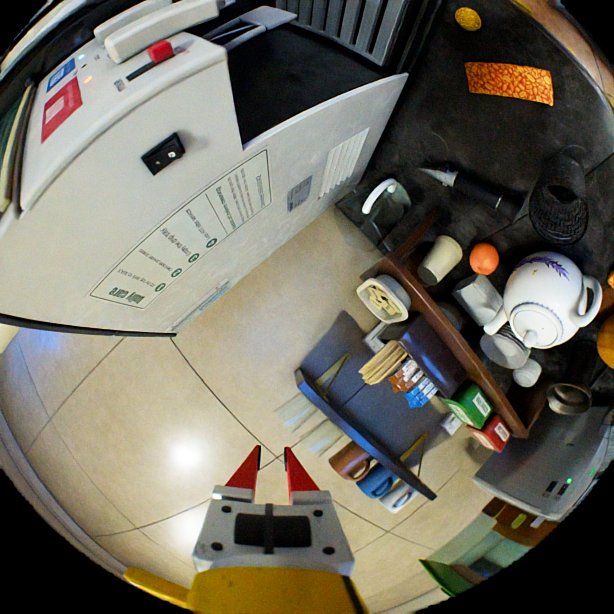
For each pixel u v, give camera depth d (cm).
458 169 34.2
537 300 23.1
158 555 33.0
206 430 57.4
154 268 22.9
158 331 36.1
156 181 15.0
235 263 39.9
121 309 22.8
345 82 23.8
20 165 7.7
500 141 24.4
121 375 58.7
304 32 27.8
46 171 7.4
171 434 55.5
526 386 40.9
